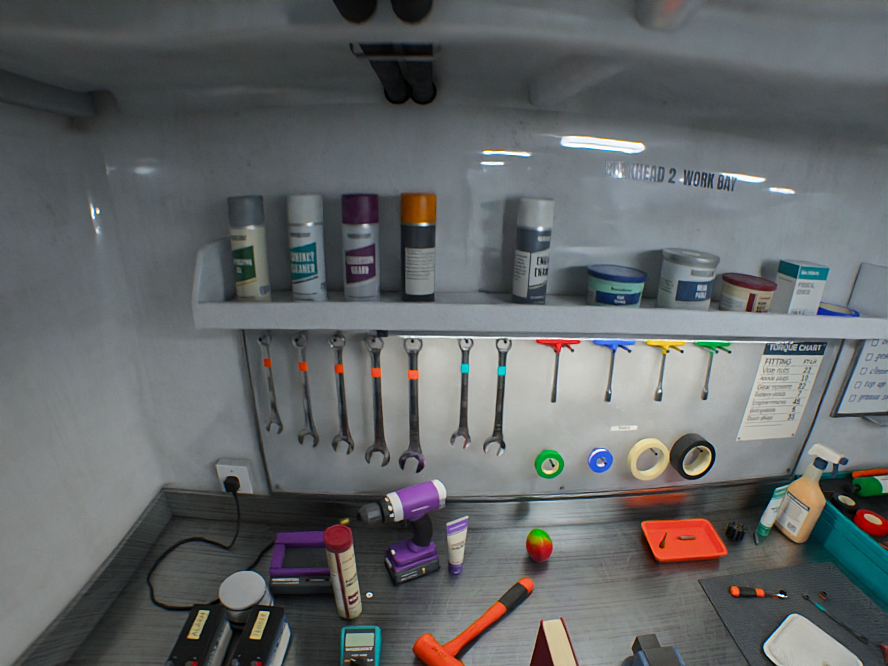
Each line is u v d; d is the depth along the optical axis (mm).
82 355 808
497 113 807
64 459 753
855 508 1045
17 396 657
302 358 914
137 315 912
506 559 1061
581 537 1131
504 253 910
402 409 1011
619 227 900
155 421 1013
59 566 731
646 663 691
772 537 1092
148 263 871
